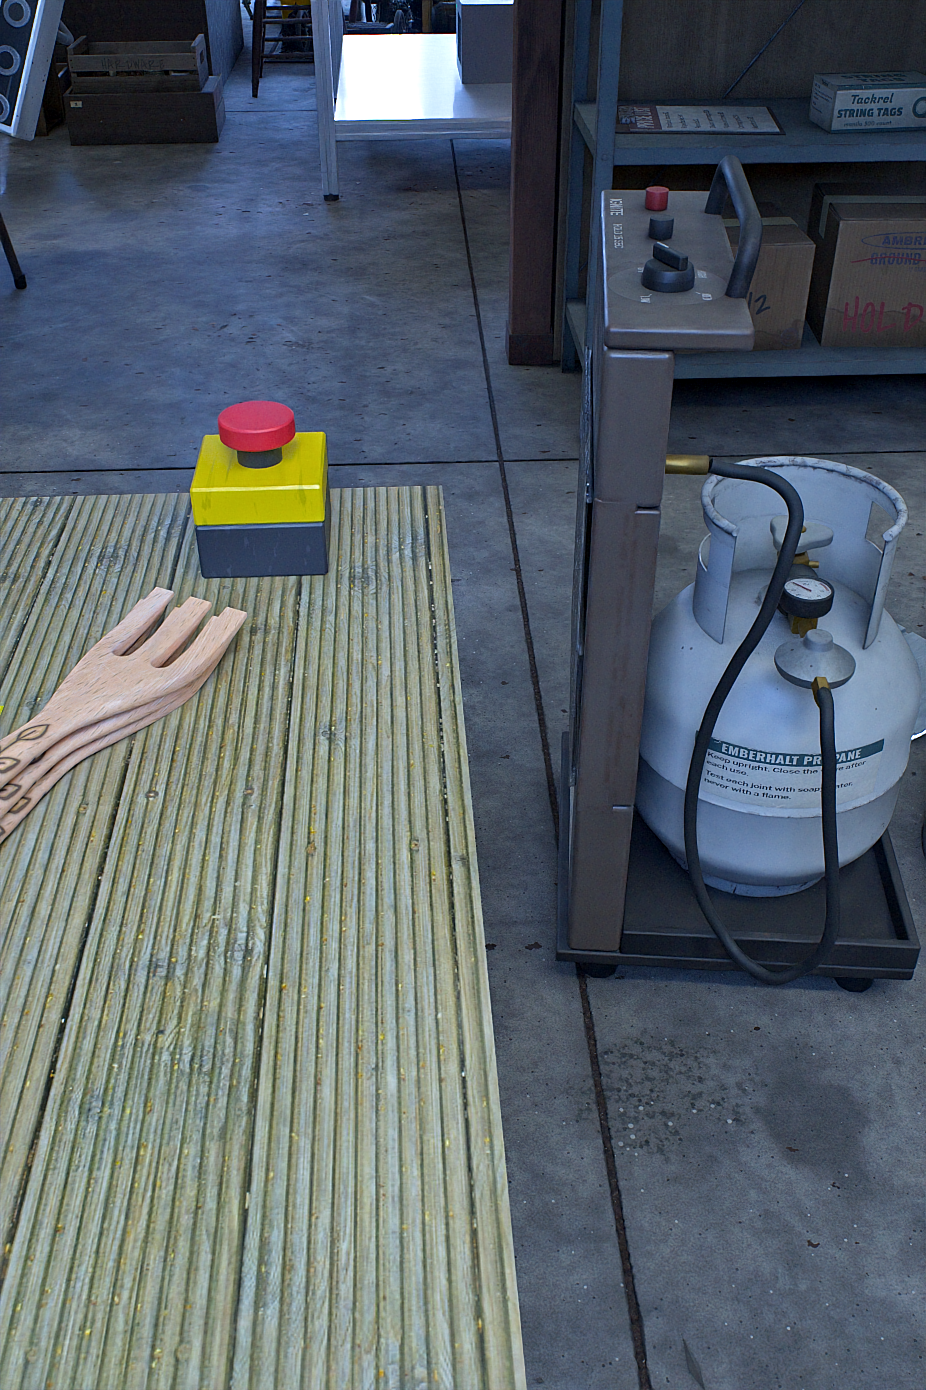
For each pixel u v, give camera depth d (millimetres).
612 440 1079
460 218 3899
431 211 3960
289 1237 393
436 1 6352
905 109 2374
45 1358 364
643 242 1198
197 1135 422
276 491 679
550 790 1751
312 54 5218
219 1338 368
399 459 2567
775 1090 1353
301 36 5518
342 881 517
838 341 2608
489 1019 461
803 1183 1265
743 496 1409
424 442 2630
